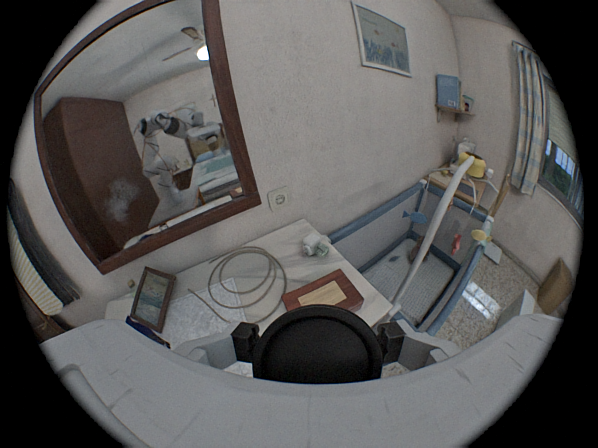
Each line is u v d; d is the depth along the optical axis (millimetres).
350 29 407
